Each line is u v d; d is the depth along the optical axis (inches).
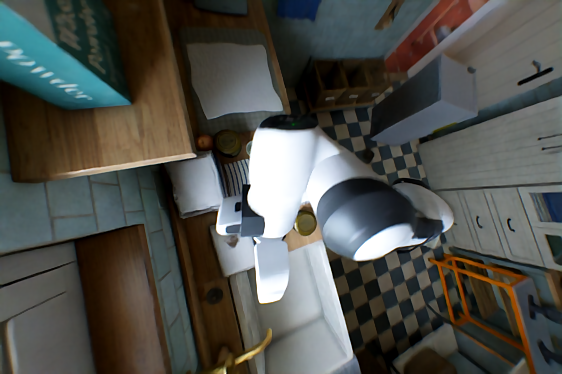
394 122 67.18
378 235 5.26
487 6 63.20
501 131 59.16
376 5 47.16
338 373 29.49
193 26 31.08
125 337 14.77
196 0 30.45
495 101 63.48
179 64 29.47
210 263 26.55
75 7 8.36
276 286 9.02
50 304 12.17
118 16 11.57
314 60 59.52
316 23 47.89
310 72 63.75
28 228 9.31
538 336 54.29
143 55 11.66
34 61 7.18
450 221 13.16
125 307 15.04
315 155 7.58
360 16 49.21
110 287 14.96
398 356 70.82
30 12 6.16
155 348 15.21
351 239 5.52
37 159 9.44
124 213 16.31
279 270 9.10
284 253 9.98
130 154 10.65
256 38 33.96
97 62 8.88
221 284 26.56
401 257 78.09
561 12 48.57
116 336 14.62
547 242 55.24
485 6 63.66
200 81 29.76
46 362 11.28
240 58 32.40
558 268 54.24
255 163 7.18
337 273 68.63
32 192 9.84
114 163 10.37
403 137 74.84
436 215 9.77
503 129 58.61
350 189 5.91
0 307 9.96
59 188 11.28
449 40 75.77
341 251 6.16
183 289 23.25
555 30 49.83
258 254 9.56
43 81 8.08
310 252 40.17
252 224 8.50
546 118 49.99
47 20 6.73
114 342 14.53
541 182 53.52
